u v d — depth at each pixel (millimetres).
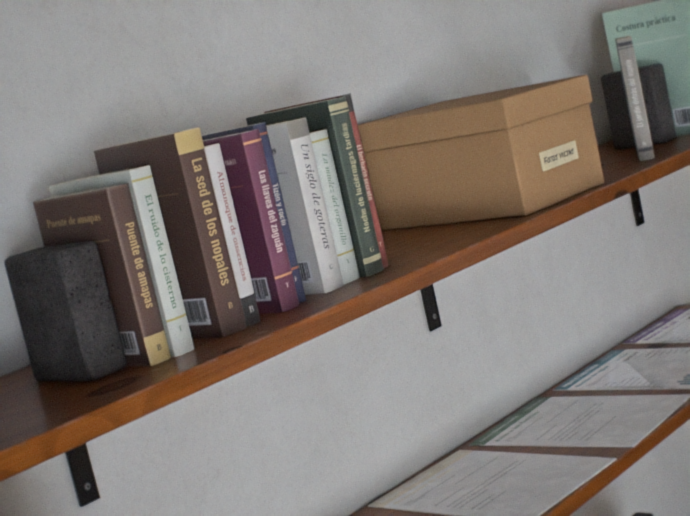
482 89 2064
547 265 2170
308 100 1755
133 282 1219
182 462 1544
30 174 1411
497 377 2040
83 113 1470
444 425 1930
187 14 1600
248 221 1356
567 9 2278
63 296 1205
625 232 2375
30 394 1224
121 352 1240
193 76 1601
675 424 1855
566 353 2196
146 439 1506
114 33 1512
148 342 1227
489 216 1684
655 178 1860
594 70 2333
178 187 1278
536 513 1597
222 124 1632
